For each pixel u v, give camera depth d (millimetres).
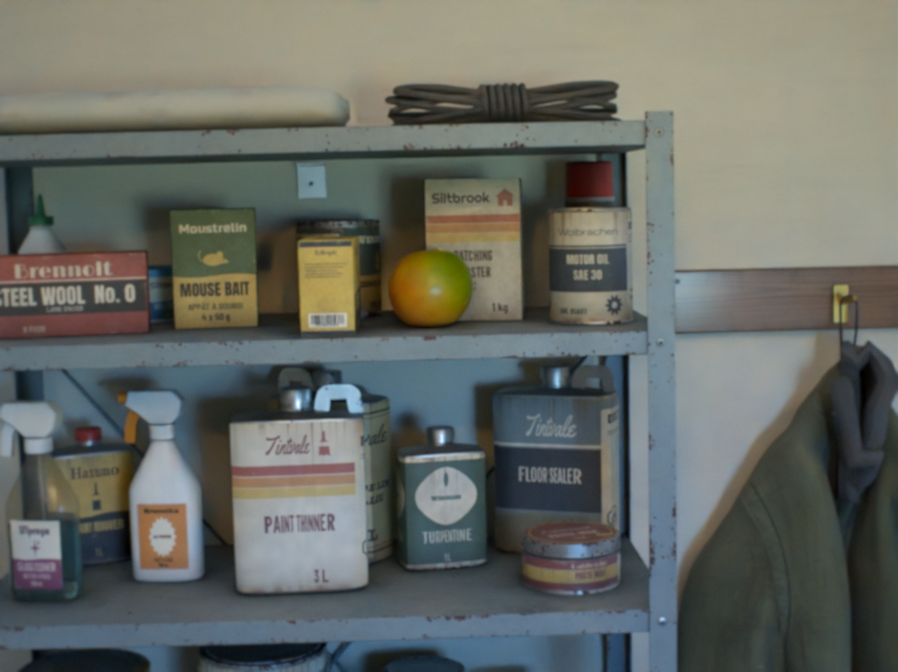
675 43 1988
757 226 2016
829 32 1992
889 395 1894
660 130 1594
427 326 1707
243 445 1726
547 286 2018
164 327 1803
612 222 1694
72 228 1993
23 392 1987
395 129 1592
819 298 2009
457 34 1979
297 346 1614
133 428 1821
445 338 1617
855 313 2012
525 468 1907
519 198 1772
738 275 2003
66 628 1640
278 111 1635
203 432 2026
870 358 1914
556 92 1786
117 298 1720
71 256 1706
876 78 2000
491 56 1984
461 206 1778
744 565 1963
